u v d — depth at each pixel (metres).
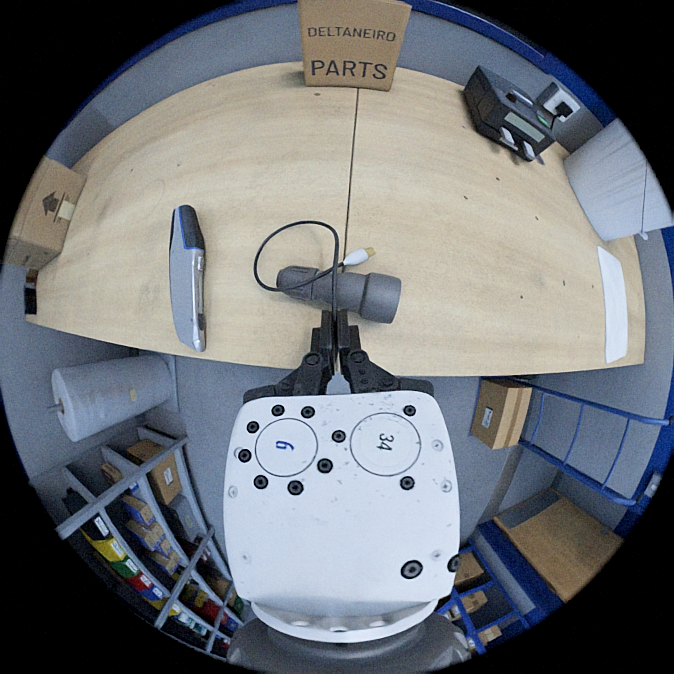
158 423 1.087
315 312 0.226
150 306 0.217
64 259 0.196
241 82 0.210
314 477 0.068
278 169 0.221
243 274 0.222
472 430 1.141
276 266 0.224
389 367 0.230
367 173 0.226
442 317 0.232
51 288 0.193
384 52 0.130
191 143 0.212
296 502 0.060
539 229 0.238
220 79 0.206
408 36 0.124
